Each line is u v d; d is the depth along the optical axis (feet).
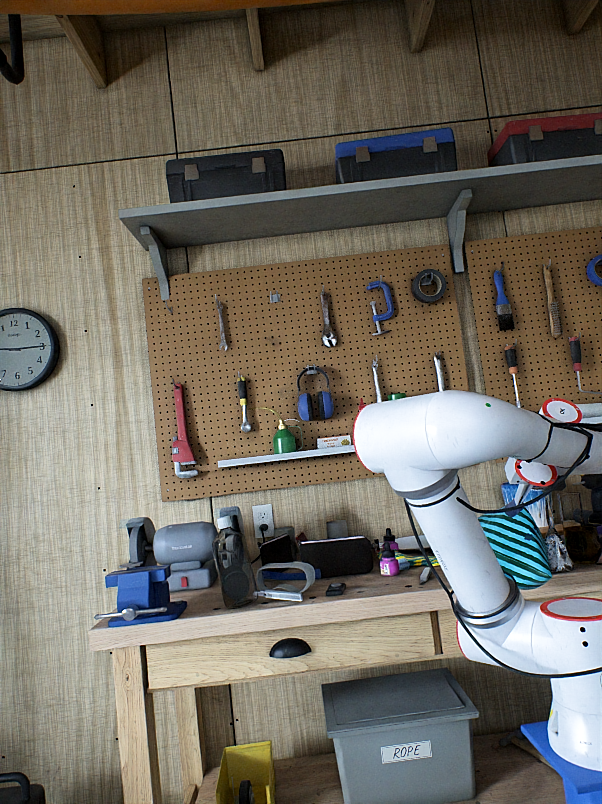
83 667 6.347
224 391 6.547
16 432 6.594
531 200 6.596
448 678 5.774
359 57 7.002
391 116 6.929
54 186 6.868
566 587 4.323
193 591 5.198
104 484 6.534
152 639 4.302
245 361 6.578
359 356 6.577
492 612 3.017
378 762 5.022
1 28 6.805
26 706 6.311
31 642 6.375
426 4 6.231
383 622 4.483
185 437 6.386
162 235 6.370
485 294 6.638
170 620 4.304
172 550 5.298
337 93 6.960
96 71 6.674
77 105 6.962
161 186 6.861
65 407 6.618
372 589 4.536
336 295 6.645
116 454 6.565
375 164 6.041
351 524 6.478
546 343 6.581
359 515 6.487
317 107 6.944
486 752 5.759
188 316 6.631
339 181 6.171
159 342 6.604
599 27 7.023
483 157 6.875
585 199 6.756
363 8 7.062
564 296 6.631
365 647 4.466
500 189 6.190
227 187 6.016
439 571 4.873
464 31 7.027
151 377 6.567
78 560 6.456
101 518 6.498
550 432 2.699
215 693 6.314
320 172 6.867
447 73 6.977
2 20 6.690
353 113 6.935
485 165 6.865
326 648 4.467
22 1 3.302
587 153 6.042
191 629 4.307
